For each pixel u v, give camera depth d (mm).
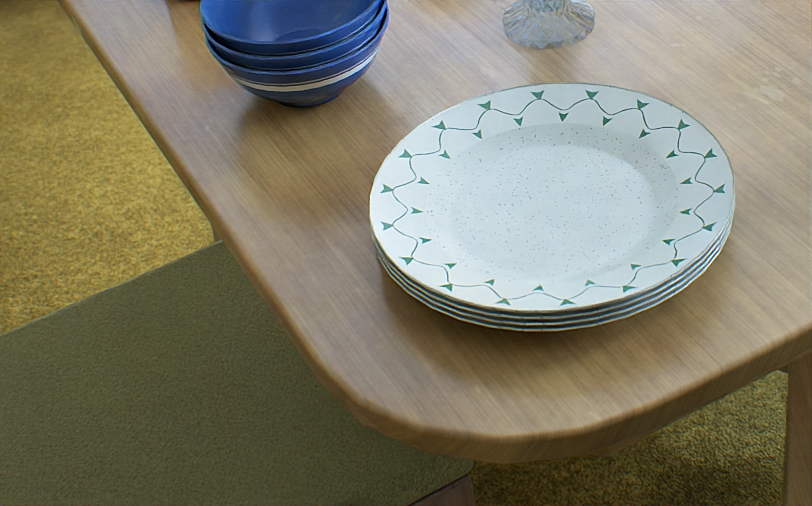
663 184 1133
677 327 1046
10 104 2704
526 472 1954
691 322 1049
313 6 1322
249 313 1529
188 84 1325
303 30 1316
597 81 1289
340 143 1242
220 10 1280
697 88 1271
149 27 1405
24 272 2334
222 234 1176
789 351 1039
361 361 1040
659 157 1154
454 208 1133
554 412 991
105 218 2427
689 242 1063
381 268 1115
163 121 1283
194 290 1562
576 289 1037
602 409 990
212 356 1483
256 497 1338
